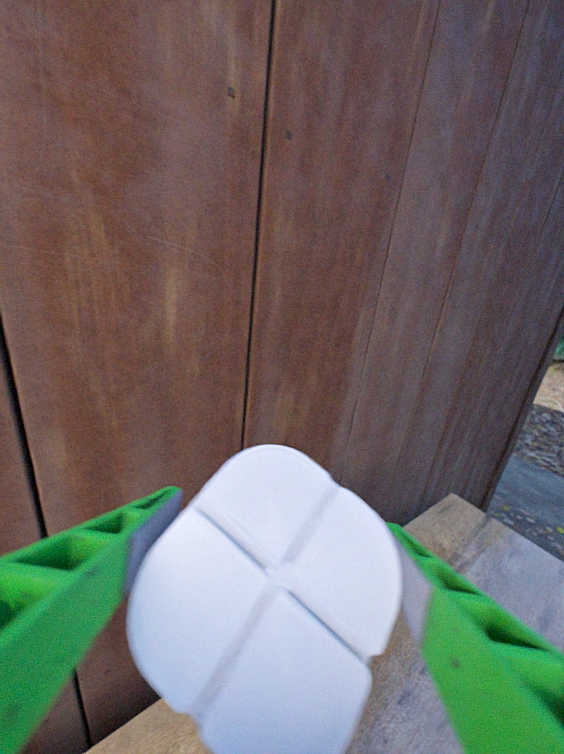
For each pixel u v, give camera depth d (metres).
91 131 0.171
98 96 0.168
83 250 0.187
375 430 0.490
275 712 0.060
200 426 0.283
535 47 0.401
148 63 0.176
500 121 0.410
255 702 0.060
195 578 0.069
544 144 0.510
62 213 0.176
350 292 0.344
